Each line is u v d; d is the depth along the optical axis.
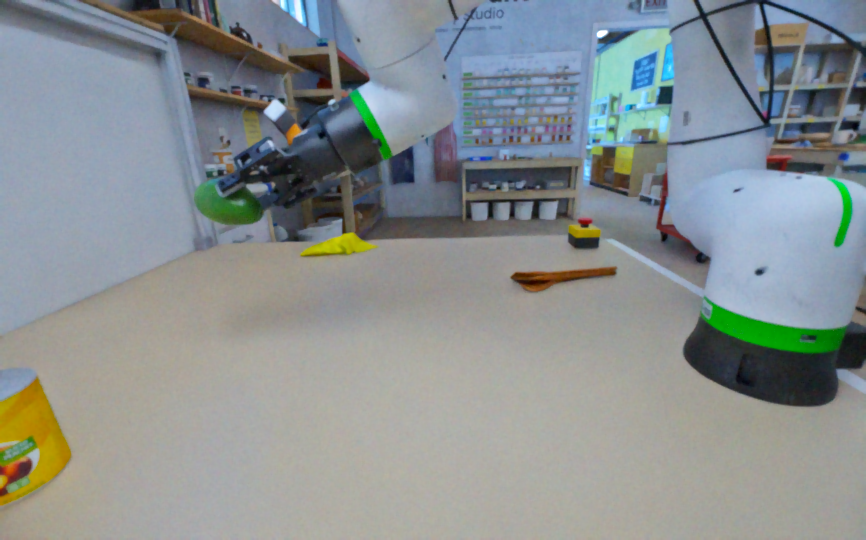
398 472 0.352
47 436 0.353
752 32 0.496
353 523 0.306
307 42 3.783
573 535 0.291
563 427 0.400
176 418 0.433
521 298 0.729
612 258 0.950
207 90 1.982
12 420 0.325
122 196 0.903
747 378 0.447
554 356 0.531
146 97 0.983
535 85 4.642
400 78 0.470
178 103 1.060
